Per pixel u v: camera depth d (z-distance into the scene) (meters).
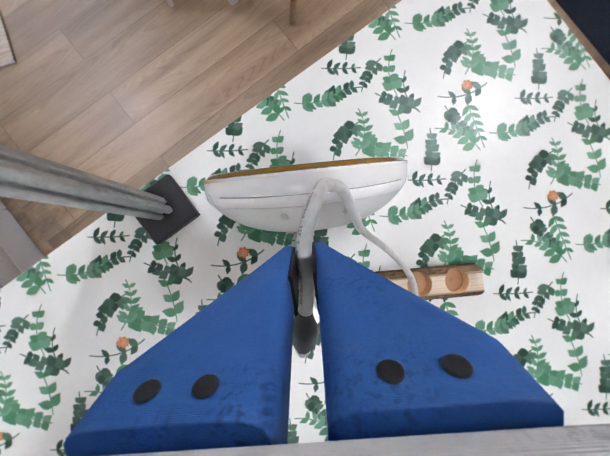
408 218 0.321
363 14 1.177
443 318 0.053
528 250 0.323
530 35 0.333
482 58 0.331
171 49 1.149
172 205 0.302
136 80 1.140
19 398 0.302
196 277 0.312
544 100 0.331
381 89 0.326
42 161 0.154
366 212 0.183
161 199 0.292
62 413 0.302
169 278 0.311
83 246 0.310
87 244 0.310
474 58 0.330
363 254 0.318
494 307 0.319
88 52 1.140
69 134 1.124
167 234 0.301
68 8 1.145
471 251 0.321
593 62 0.334
